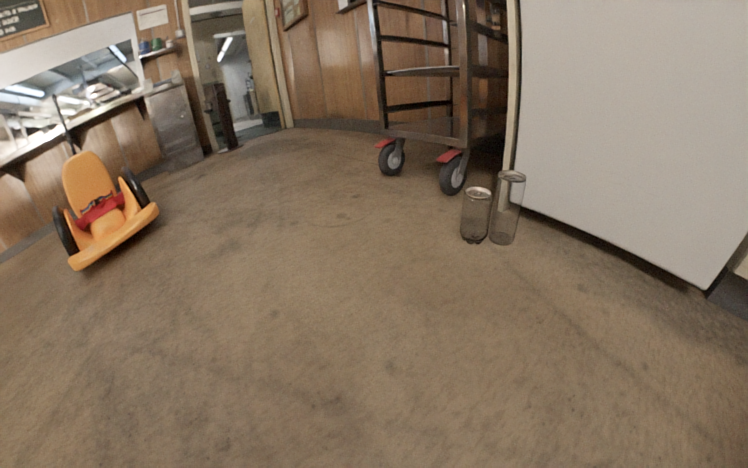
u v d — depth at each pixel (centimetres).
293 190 92.6
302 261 54.9
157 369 31.8
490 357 31.4
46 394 21.4
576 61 31.4
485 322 36.5
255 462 21.6
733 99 11.9
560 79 36.0
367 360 33.8
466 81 53.5
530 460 18.6
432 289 44.1
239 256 59.0
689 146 20.6
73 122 106.5
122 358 32.6
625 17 19.5
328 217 70.9
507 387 27.1
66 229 51.5
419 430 24.6
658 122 23.9
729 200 16.8
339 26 146.7
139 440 20.7
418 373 31.2
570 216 47.4
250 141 238.4
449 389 28.6
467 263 48.7
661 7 14.2
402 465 21.3
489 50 86.3
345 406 28.2
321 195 85.0
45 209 121.8
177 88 155.3
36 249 100.7
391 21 114.9
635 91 25.1
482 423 23.9
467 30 46.0
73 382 25.5
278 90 274.8
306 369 33.1
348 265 52.2
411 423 25.5
